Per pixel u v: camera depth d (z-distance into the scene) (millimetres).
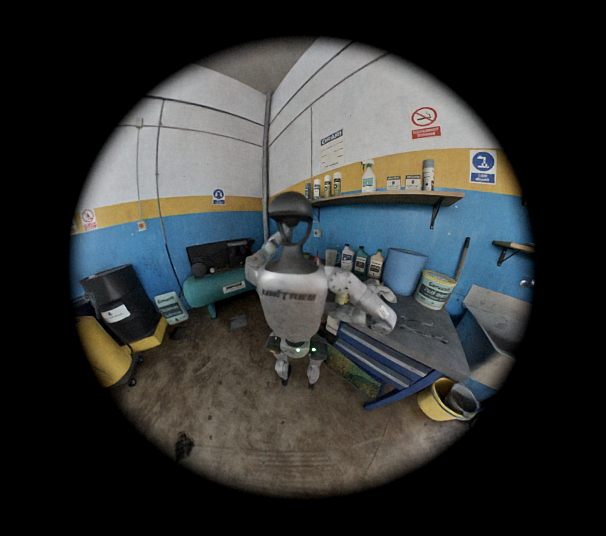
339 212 955
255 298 1889
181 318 1109
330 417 438
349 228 928
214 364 740
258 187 1704
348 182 795
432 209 426
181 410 295
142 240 745
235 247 1465
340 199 742
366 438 269
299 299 265
